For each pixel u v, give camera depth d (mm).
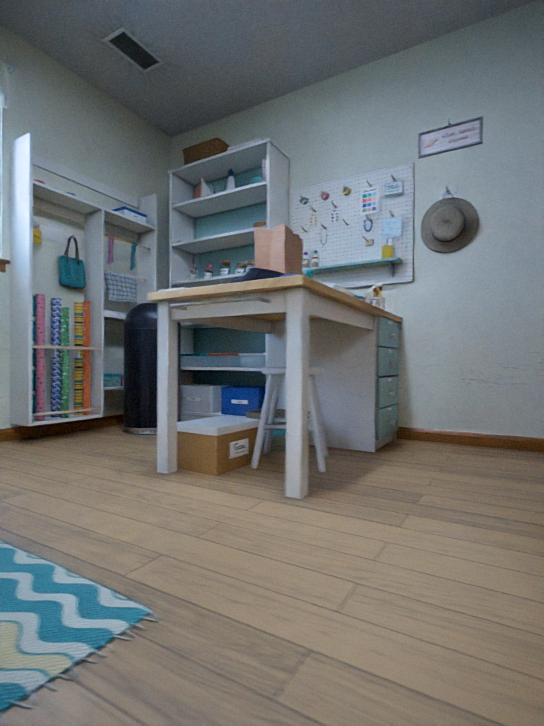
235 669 629
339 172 2834
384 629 726
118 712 550
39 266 2640
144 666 634
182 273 3350
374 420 2209
